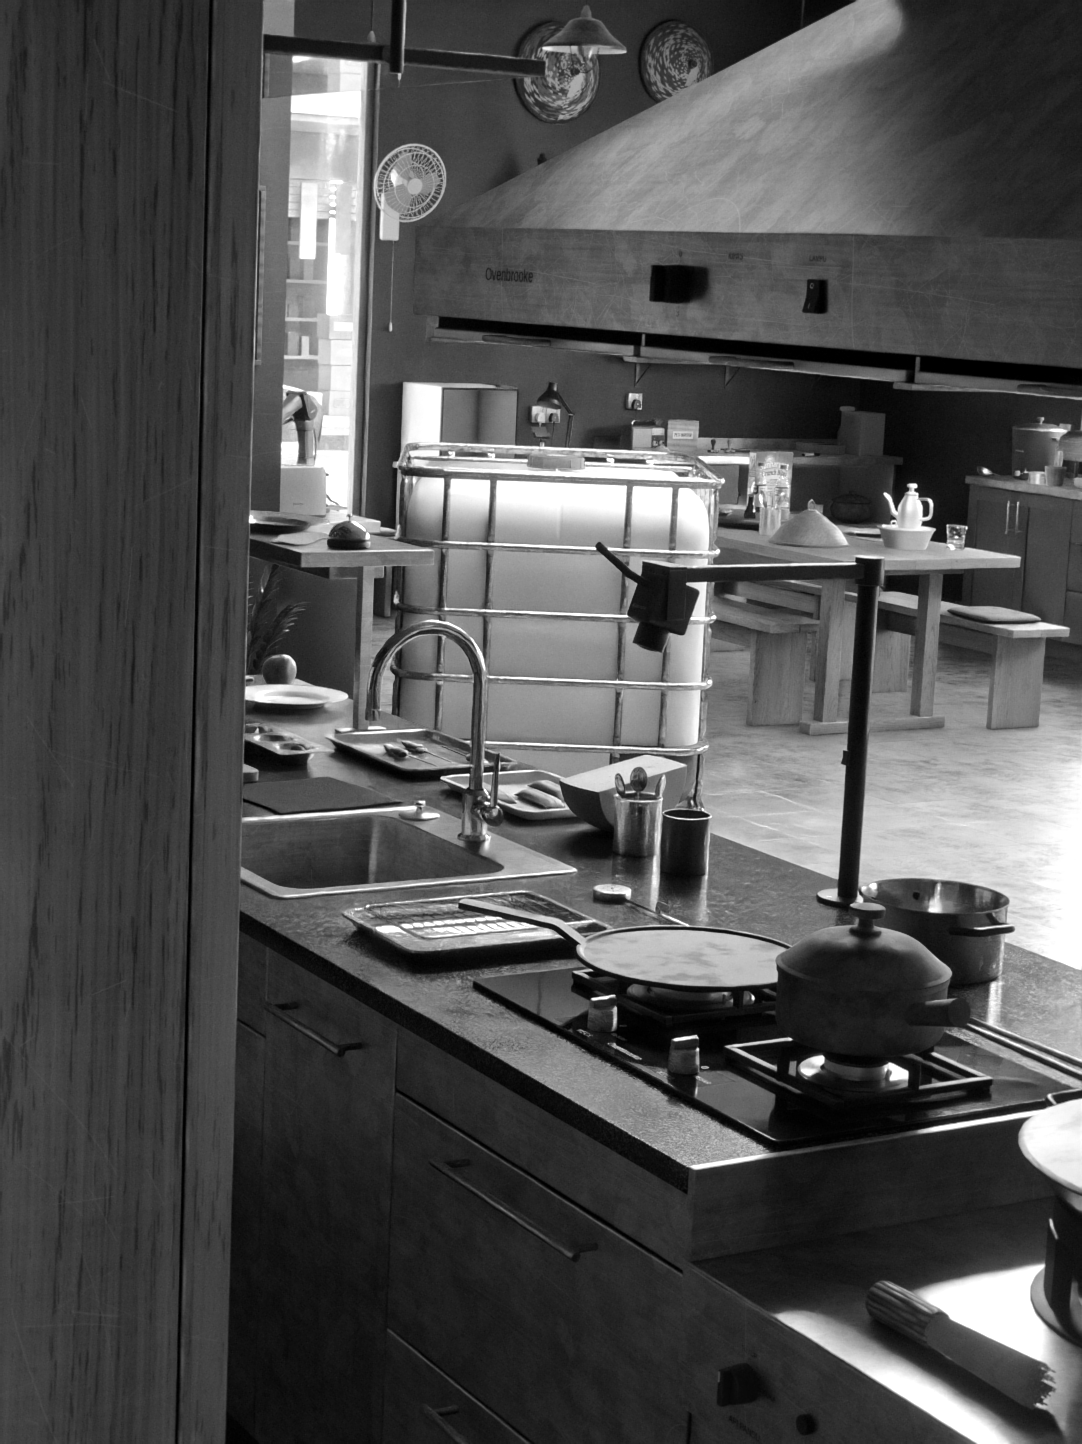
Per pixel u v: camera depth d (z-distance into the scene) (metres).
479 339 3.103
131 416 0.832
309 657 9.498
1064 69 2.424
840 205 2.517
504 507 8.193
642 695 8.295
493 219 3.065
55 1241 0.867
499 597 8.230
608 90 14.070
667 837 4.035
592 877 3.993
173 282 0.831
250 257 0.845
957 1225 2.864
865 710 3.857
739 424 14.863
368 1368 3.443
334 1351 3.532
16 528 0.819
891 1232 2.833
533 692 8.284
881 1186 2.836
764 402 14.925
